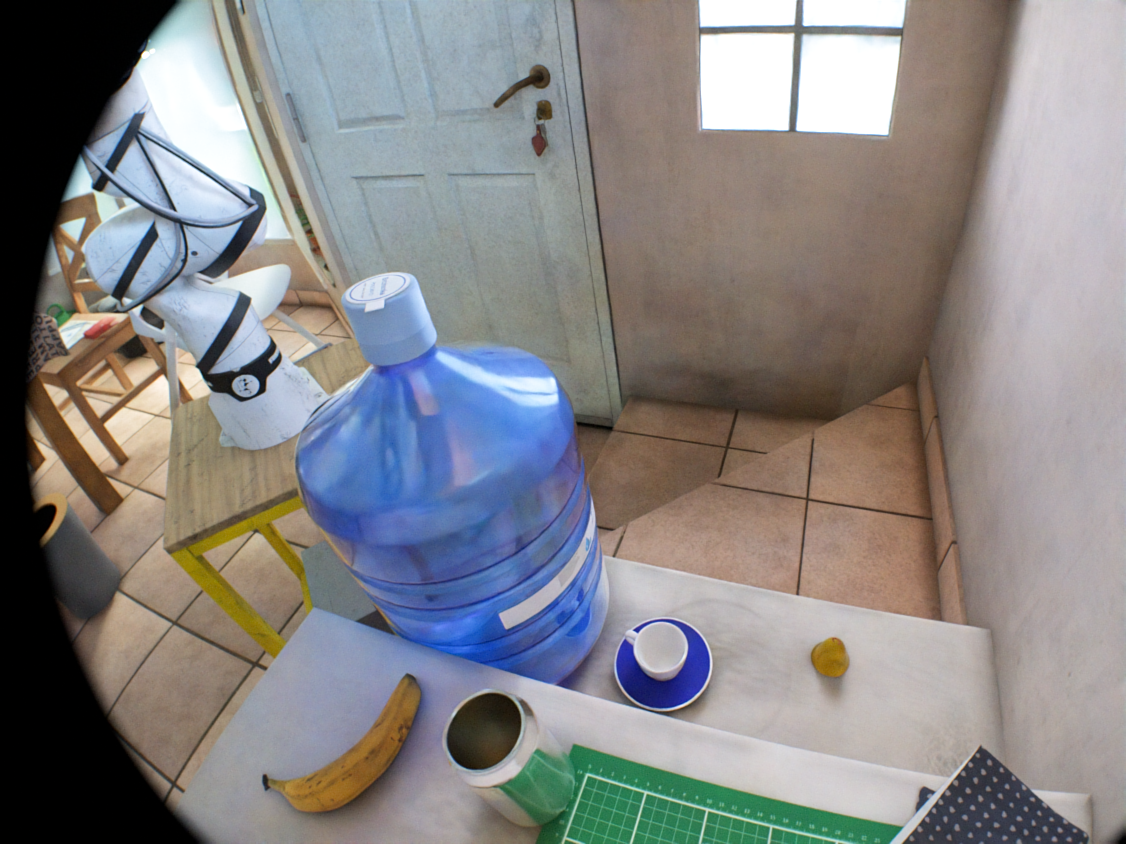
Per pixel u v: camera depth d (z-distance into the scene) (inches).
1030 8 28.87
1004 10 33.45
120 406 70.09
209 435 33.64
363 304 16.09
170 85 78.80
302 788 15.35
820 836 14.84
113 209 100.67
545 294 60.25
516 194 53.45
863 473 44.79
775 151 44.44
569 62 44.01
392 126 52.20
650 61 42.53
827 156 43.53
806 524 41.18
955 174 41.48
